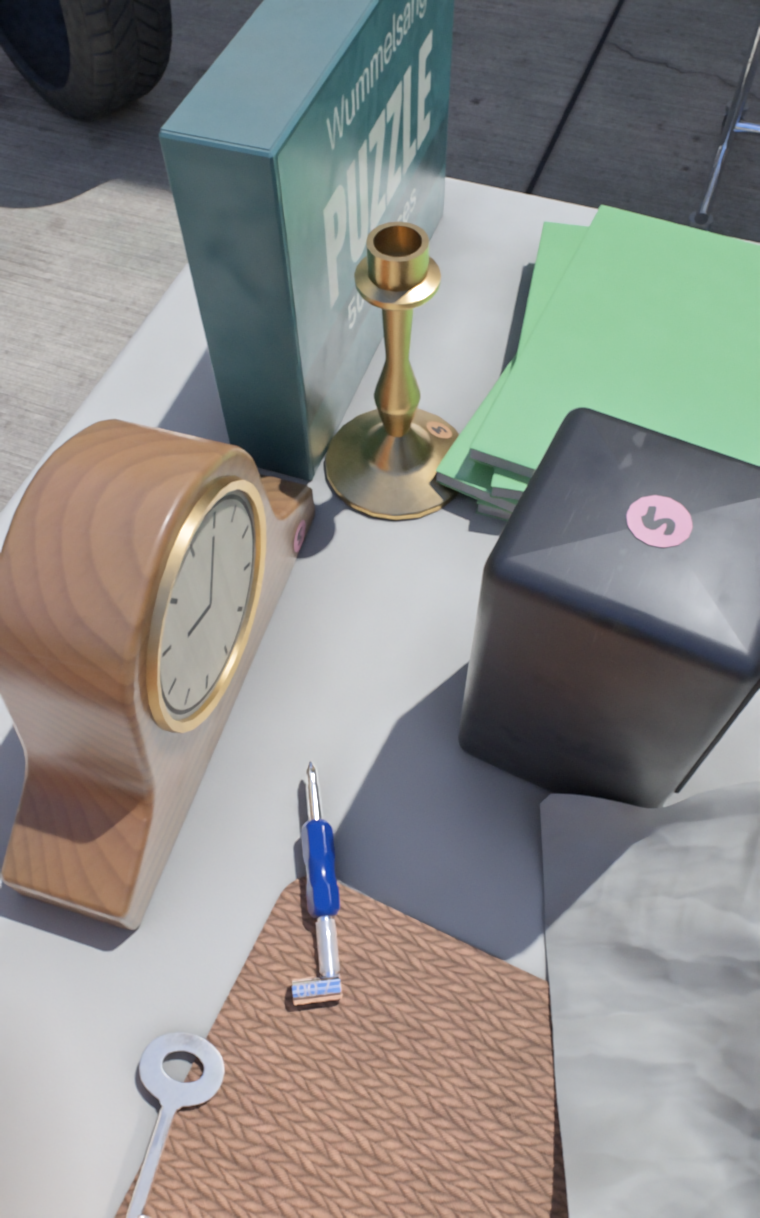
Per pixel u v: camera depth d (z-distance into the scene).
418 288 0.411
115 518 0.325
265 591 0.452
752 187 1.852
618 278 0.557
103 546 0.322
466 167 1.907
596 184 1.868
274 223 0.381
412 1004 0.376
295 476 0.525
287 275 0.404
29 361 1.631
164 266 1.760
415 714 0.447
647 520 0.308
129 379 0.571
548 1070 0.363
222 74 0.384
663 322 0.536
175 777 0.391
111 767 0.364
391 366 0.460
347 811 0.422
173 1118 0.353
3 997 0.383
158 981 0.385
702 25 2.182
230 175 0.368
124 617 0.317
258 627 0.456
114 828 0.377
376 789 0.428
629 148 1.930
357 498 0.511
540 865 0.408
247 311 0.429
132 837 0.375
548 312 0.542
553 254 0.583
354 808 0.423
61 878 0.379
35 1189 0.347
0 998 0.383
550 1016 0.373
